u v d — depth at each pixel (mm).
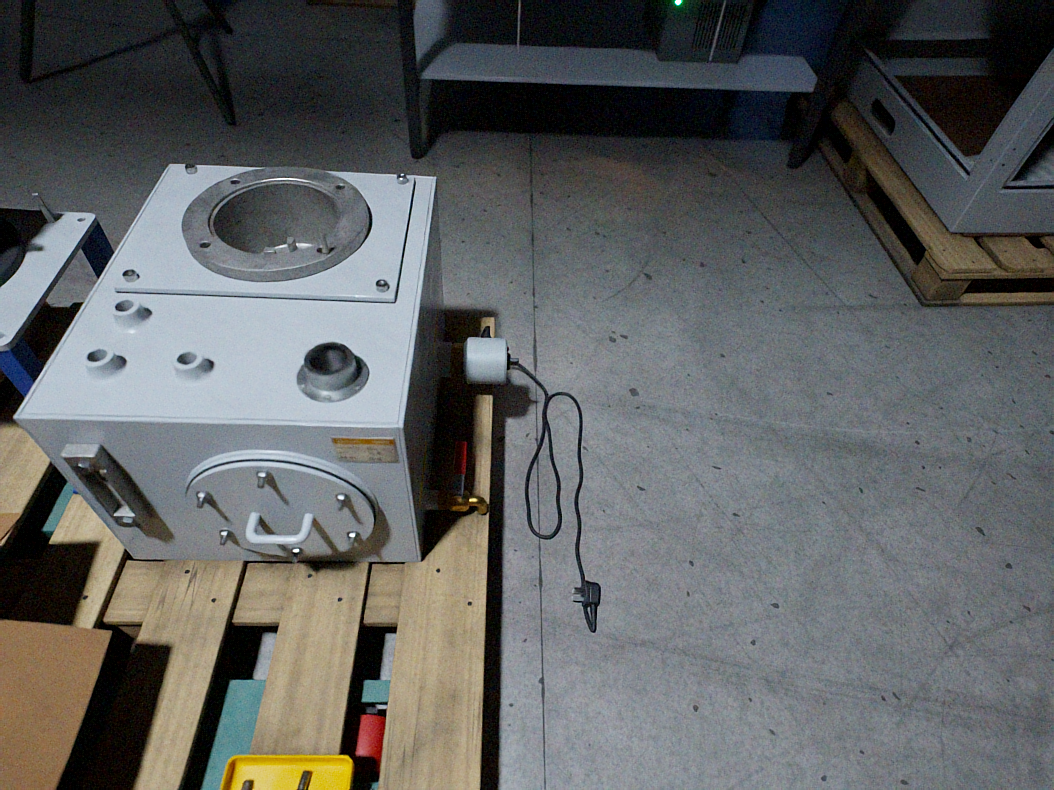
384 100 2183
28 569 1007
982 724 1044
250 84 2199
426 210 1039
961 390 1497
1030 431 1431
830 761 996
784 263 1754
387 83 2257
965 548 1240
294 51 2368
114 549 1017
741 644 1101
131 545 975
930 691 1070
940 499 1306
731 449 1355
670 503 1265
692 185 1967
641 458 1328
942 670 1093
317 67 2301
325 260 910
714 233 1823
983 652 1116
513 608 1116
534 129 2122
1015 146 1495
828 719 1034
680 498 1273
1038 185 1604
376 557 1015
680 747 997
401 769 851
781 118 2256
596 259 1724
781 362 1521
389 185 1059
